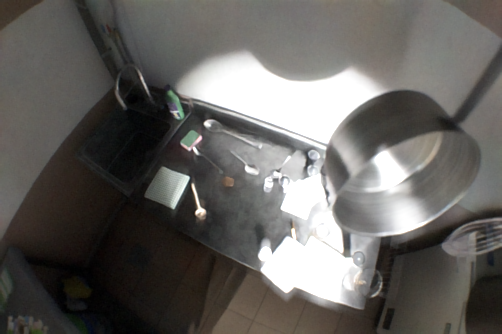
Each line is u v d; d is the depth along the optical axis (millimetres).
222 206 874
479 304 459
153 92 1164
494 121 403
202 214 848
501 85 318
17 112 653
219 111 1048
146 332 1140
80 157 1012
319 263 742
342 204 319
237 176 944
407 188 315
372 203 338
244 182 929
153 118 1159
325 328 1268
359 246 774
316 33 556
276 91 839
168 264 1530
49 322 553
